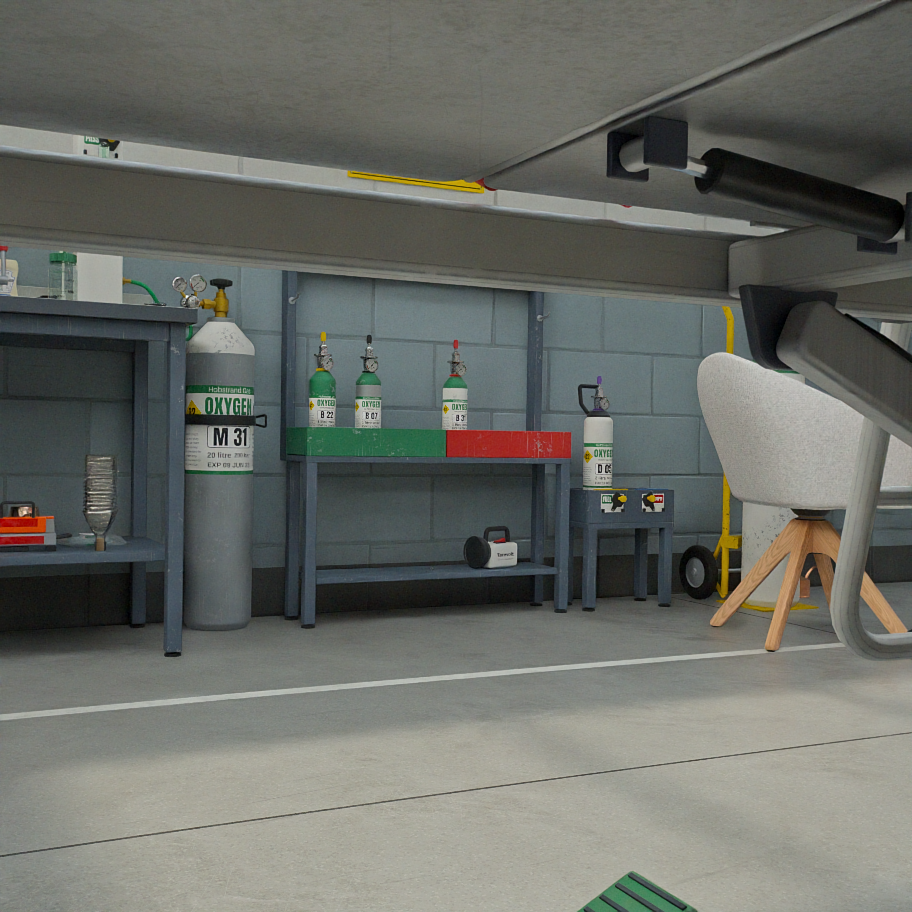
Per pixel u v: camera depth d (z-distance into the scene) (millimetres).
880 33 385
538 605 3962
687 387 4342
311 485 3421
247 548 3404
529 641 3272
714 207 671
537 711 2436
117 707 2415
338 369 3725
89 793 1844
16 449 3302
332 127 510
